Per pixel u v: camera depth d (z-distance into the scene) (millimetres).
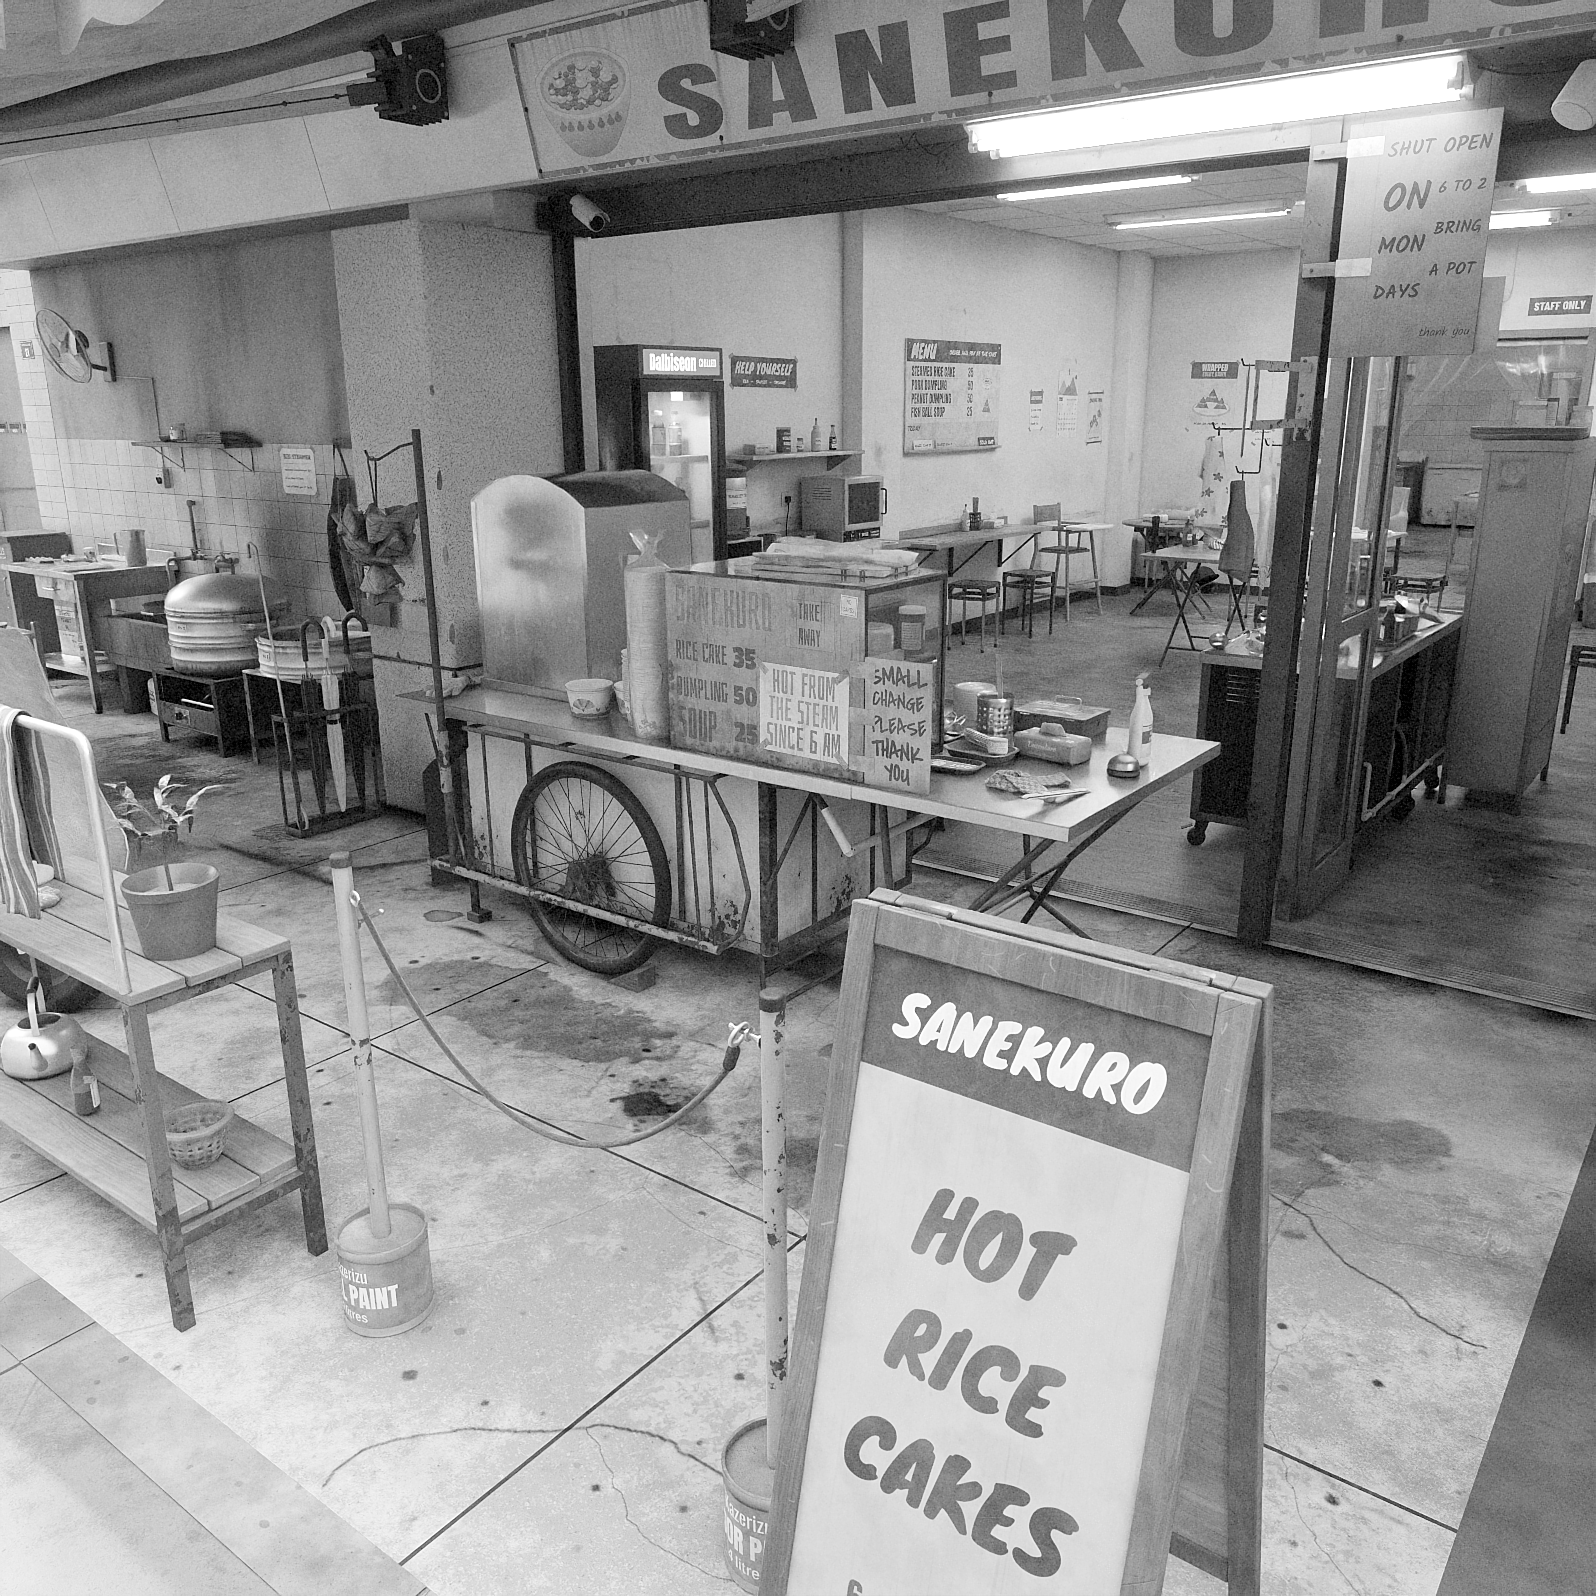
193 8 3246
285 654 6128
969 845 5263
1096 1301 1373
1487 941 4301
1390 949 4243
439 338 5030
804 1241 2784
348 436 6600
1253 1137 1381
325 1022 3786
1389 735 5077
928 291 9026
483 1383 2386
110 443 8001
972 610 10227
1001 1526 1440
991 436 9988
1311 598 4181
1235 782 5063
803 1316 1584
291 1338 2504
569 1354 2457
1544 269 10068
